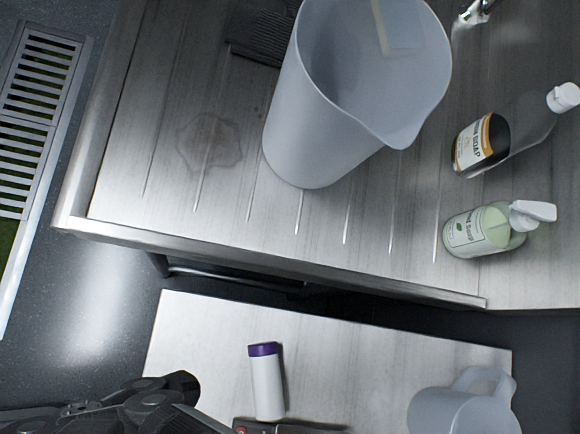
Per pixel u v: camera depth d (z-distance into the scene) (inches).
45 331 51.23
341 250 24.80
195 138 24.26
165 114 24.16
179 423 5.64
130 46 24.06
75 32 59.73
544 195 22.62
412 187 26.72
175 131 24.08
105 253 54.57
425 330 34.64
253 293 57.68
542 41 25.22
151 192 23.07
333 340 22.72
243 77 25.72
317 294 44.84
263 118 25.45
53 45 61.27
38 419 5.98
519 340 24.81
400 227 25.96
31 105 56.11
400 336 23.59
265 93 25.82
